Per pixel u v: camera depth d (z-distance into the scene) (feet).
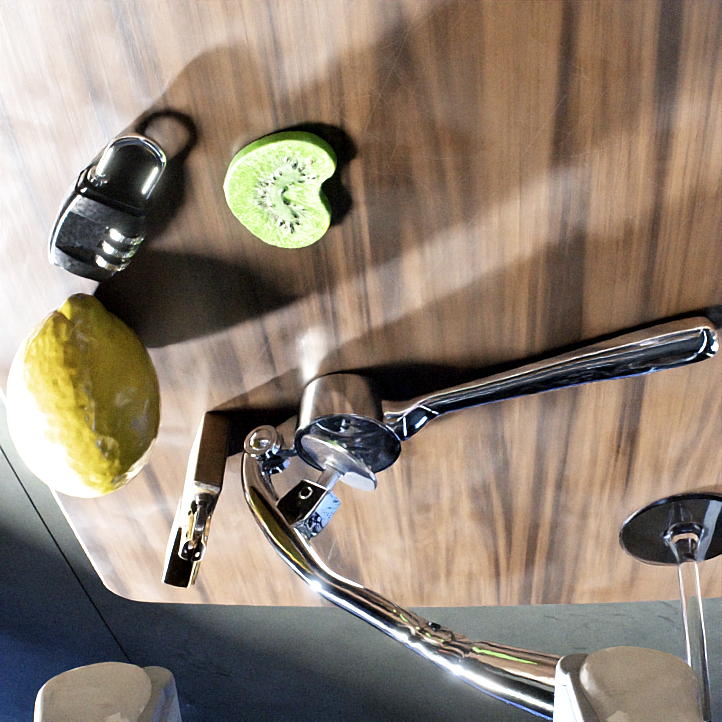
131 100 1.115
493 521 1.697
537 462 1.573
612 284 1.293
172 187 1.206
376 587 1.874
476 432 1.524
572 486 1.617
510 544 1.749
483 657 1.142
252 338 1.394
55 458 1.277
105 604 7.399
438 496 1.649
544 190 1.188
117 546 1.815
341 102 1.110
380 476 1.615
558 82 1.078
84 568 7.014
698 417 1.481
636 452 1.547
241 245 1.271
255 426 1.535
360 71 1.080
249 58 1.072
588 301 1.317
